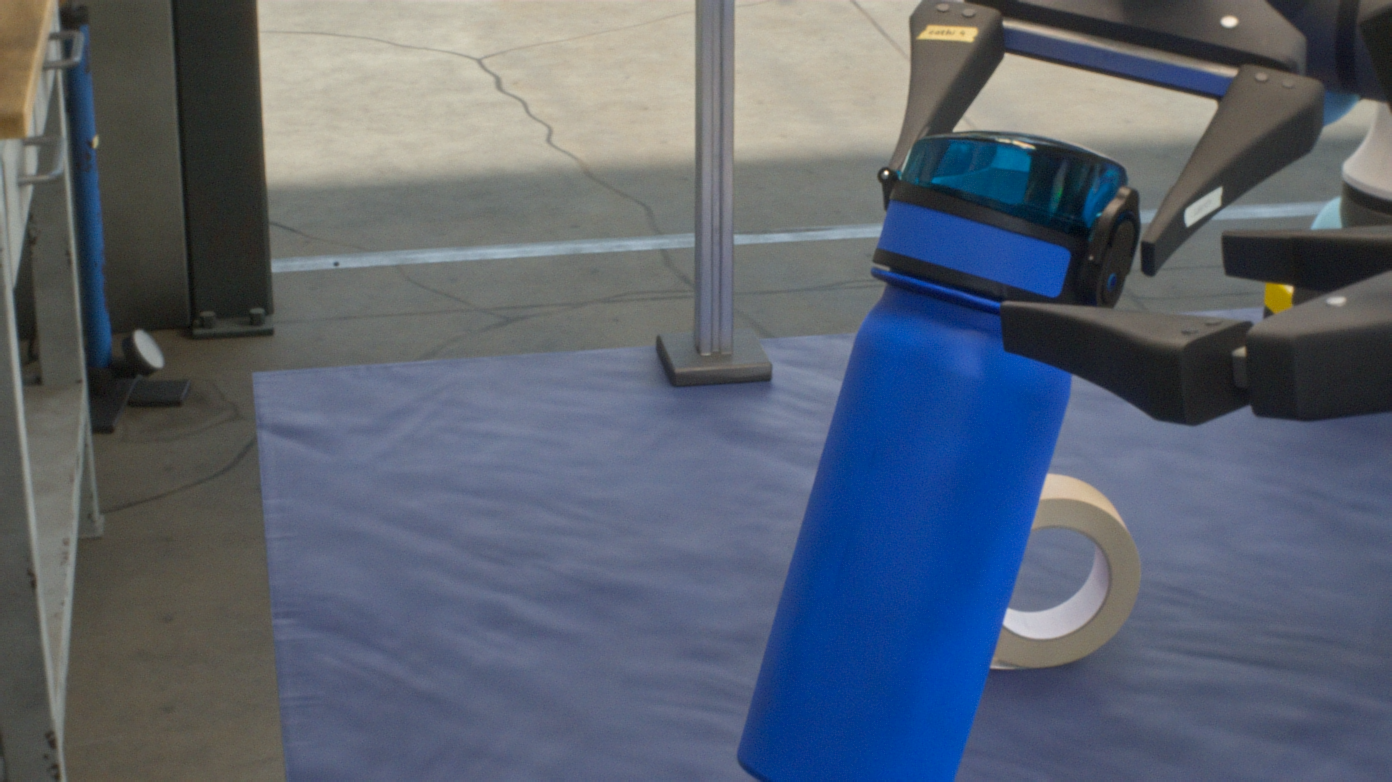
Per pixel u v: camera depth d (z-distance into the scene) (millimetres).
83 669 2854
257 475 3331
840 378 1603
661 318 3842
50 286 3032
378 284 3970
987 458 825
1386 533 1403
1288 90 882
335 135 4672
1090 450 1505
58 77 2942
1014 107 4847
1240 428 1535
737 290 3950
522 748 1196
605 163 4519
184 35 3637
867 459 832
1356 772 1173
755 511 1429
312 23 5399
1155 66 915
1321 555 1379
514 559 1374
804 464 1486
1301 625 1306
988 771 1178
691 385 1590
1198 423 699
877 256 847
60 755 2358
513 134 4674
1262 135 869
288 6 5533
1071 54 929
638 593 1339
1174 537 1400
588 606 1326
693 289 3953
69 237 3014
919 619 827
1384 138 1251
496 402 1567
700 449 1505
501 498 1443
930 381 824
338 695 1239
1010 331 778
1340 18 1032
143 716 2761
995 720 1220
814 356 1636
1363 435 1526
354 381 1596
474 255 4081
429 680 1254
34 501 2777
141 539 3157
